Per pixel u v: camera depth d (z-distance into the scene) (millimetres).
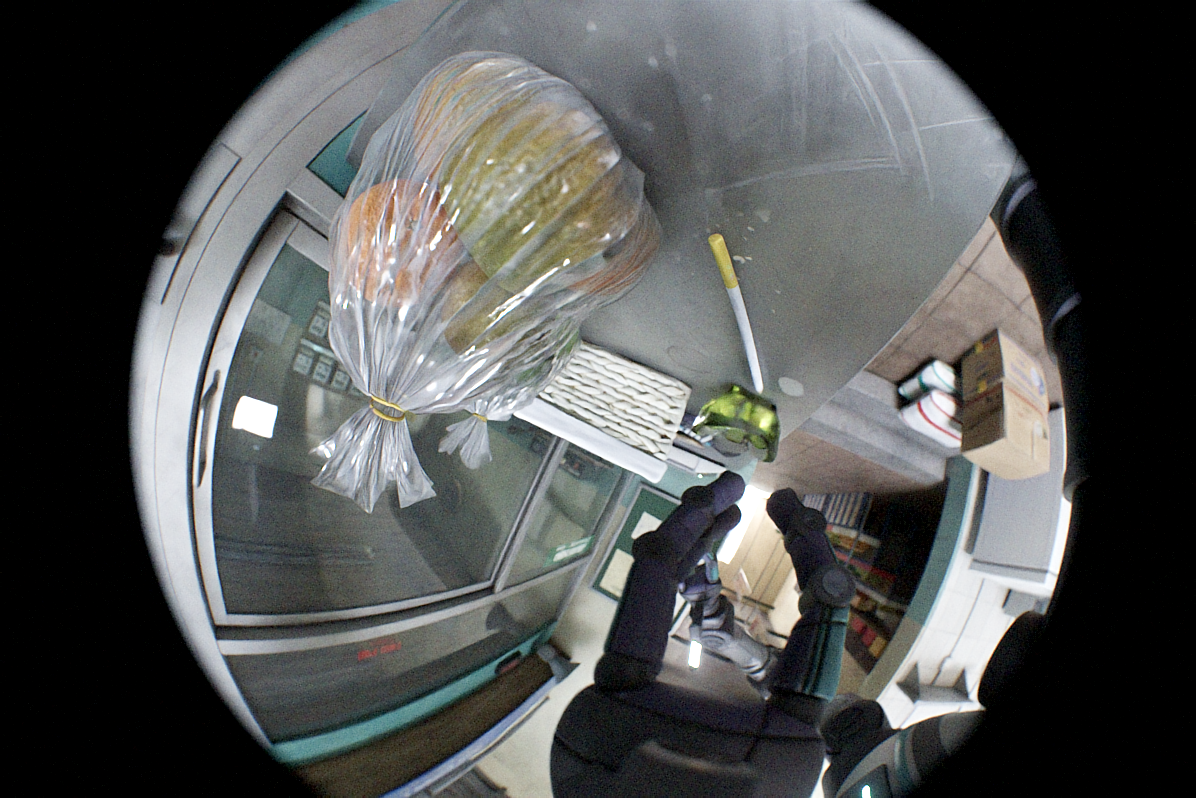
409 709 404
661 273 183
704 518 75
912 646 583
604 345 389
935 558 786
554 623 1289
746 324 179
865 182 53
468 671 691
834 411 1429
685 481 1371
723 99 54
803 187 73
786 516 73
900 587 2181
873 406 1181
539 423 369
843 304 117
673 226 135
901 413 954
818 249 97
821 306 130
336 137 96
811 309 137
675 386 372
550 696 1193
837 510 2756
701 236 133
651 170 103
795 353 188
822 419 1448
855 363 152
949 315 519
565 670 1012
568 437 361
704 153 82
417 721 434
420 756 303
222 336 88
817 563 54
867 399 1169
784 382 238
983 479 647
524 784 896
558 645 1303
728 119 61
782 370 221
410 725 402
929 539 2039
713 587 281
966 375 539
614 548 1375
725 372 288
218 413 97
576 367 385
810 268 111
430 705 493
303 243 142
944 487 1039
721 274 145
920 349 765
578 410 373
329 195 127
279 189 77
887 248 70
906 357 870
